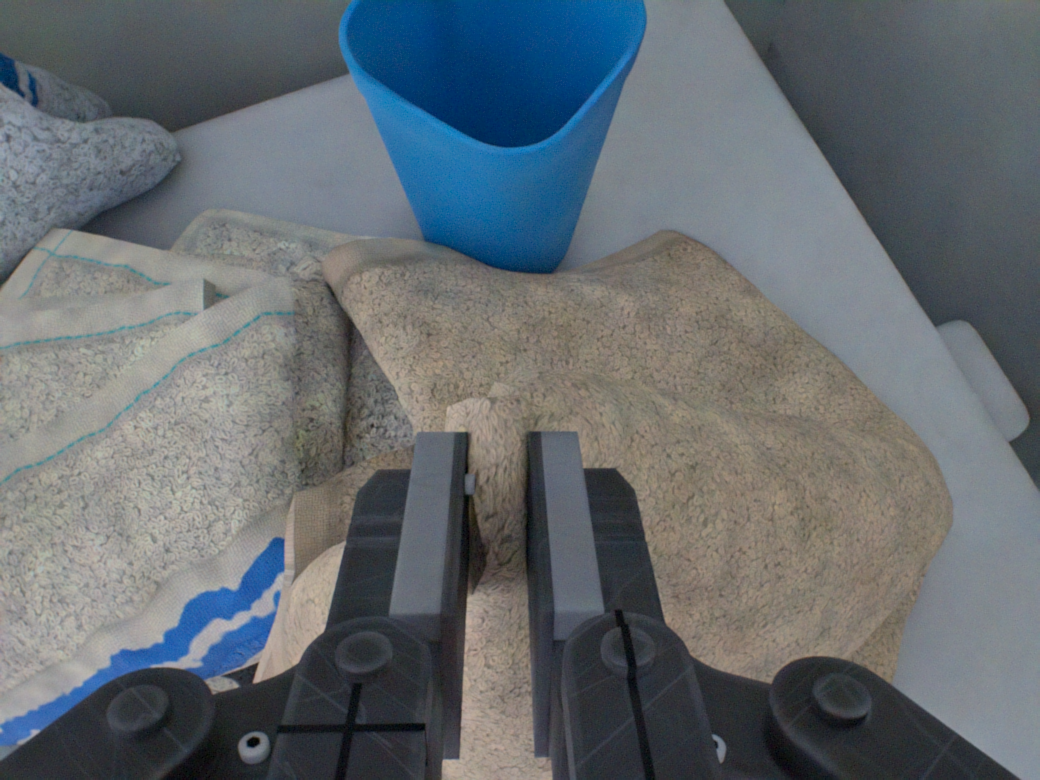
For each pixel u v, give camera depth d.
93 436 0.216
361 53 0.225
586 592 0.093
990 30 0.367
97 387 0.224
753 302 0.283
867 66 0.451
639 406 0.157
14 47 0.310
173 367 0.215
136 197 0.308
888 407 0.273
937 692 0.266
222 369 0.214
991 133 0.391
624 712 0.078
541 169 0.217
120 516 0.207
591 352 0.250
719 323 0.270
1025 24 0.348
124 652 0.206
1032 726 0.264
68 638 0.205
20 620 0.206
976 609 0.275
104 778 0.071
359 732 0.076
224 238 0.285
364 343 0.253
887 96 0.446
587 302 0.257
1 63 0.277
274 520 0.206
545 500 0.106
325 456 0.229
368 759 0.073
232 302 0.219
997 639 0.272
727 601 0.168
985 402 0.325
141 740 0.074
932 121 0.423
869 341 0.303
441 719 0.093
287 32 0.363
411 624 0.090
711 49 0.341
